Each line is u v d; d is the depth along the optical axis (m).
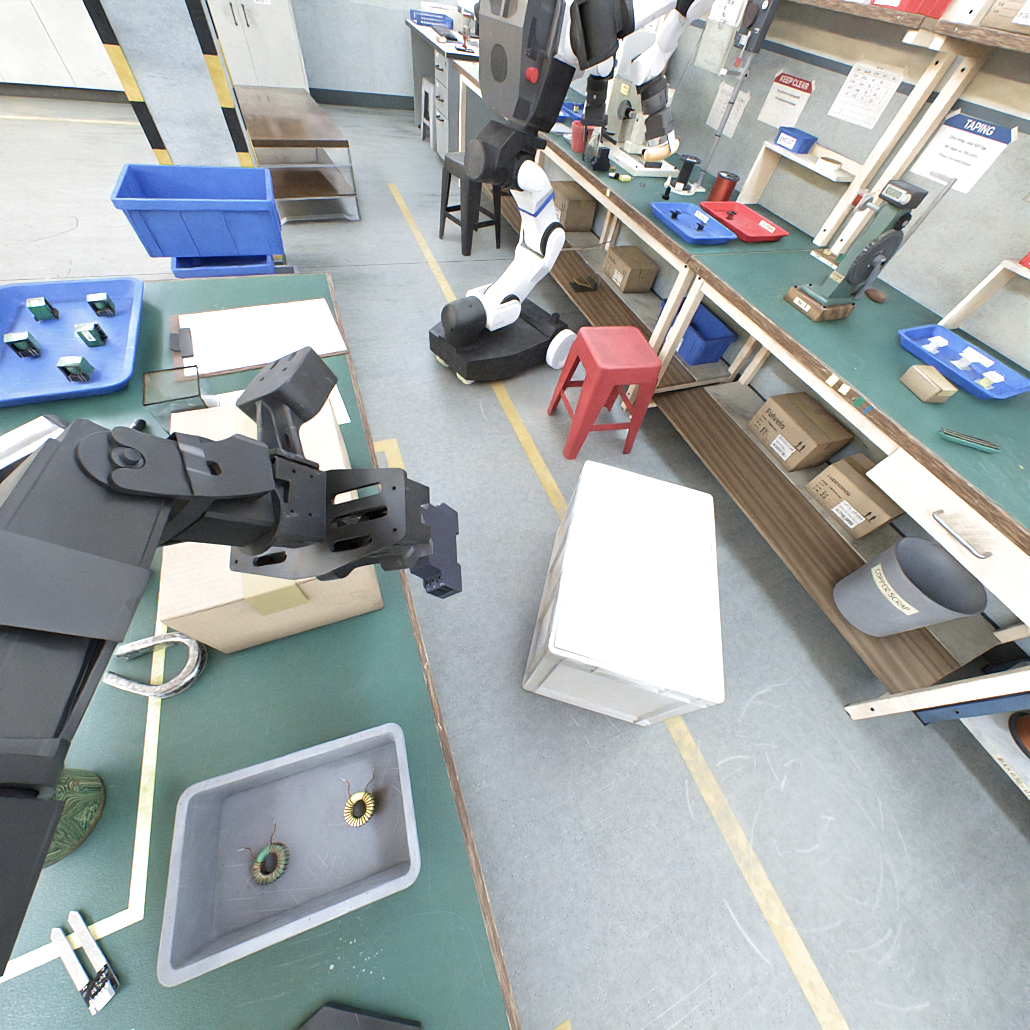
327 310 0.934
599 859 1.013
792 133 1.555
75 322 0.804
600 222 2.928
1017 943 1.024
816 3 1.299
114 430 0.151
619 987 0.891
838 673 1.380
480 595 1.376
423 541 0.239
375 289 2.396
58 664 0.120
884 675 1.264
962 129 1.249
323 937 0.373
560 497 1.666
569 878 0.985
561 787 1.090
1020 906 1.069
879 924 1.010
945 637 1.372
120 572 0.136
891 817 1.150
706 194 1.834
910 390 1.069
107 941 0.355
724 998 0.902
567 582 0.978
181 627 0.406
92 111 3.429
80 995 0.337
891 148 1.387
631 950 0.927
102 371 0.738
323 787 0.435
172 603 0.394
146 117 1.648
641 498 1.163
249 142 2.025
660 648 0.913
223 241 1.620
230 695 0.474
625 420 2.002
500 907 0.940
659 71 1.366
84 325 0.753
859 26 1.414
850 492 1.544
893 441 1.030
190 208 1.496
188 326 0.838
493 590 1.392
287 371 0.238
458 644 1.272
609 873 1.000
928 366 1.067
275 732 0.459
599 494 1.152
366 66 4.306
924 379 1.037
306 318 0.906
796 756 1.211
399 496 0.226
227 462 0.188
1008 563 0.863
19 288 0.803
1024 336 1.229
